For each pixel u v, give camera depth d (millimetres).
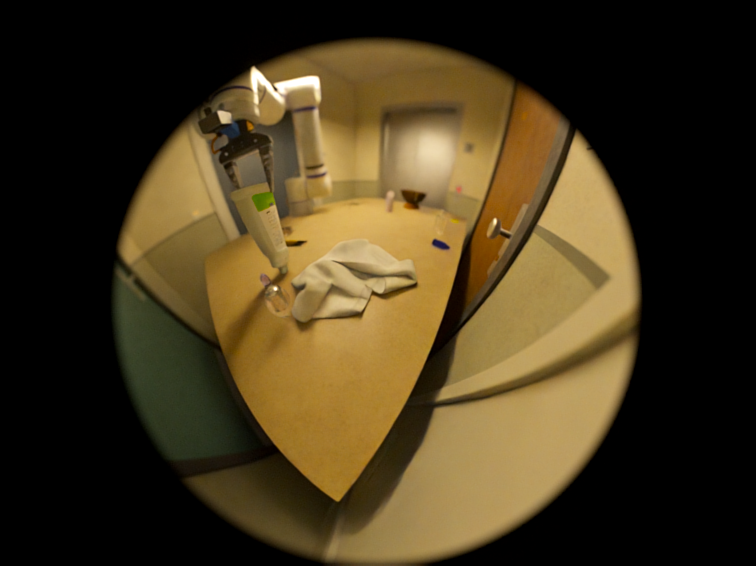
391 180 1473
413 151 1093
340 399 172
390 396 179
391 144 1128
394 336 248
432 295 325
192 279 617
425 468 132
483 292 287
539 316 100
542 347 75
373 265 343
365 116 925
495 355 159
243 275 365
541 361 70
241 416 446
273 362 197
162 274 384
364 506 146
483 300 285
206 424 227
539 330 94
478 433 104
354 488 274
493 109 390
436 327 263
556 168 64
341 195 1626
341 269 322
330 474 101
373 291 326
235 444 270
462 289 650
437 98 534
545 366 65
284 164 941
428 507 66
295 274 365
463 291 610
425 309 294
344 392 180
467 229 1371
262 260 427
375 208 1010
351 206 1066
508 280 200
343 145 1157
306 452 116
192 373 339
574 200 53
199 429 185
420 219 836
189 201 387
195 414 214
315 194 797
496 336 179
